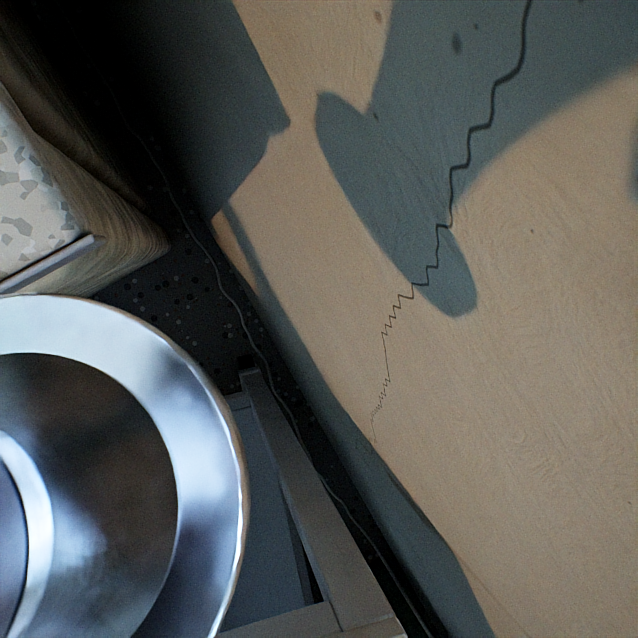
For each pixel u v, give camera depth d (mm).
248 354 968
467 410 161
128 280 950
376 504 769
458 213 102
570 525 137
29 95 205
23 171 117
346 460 869
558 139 70
